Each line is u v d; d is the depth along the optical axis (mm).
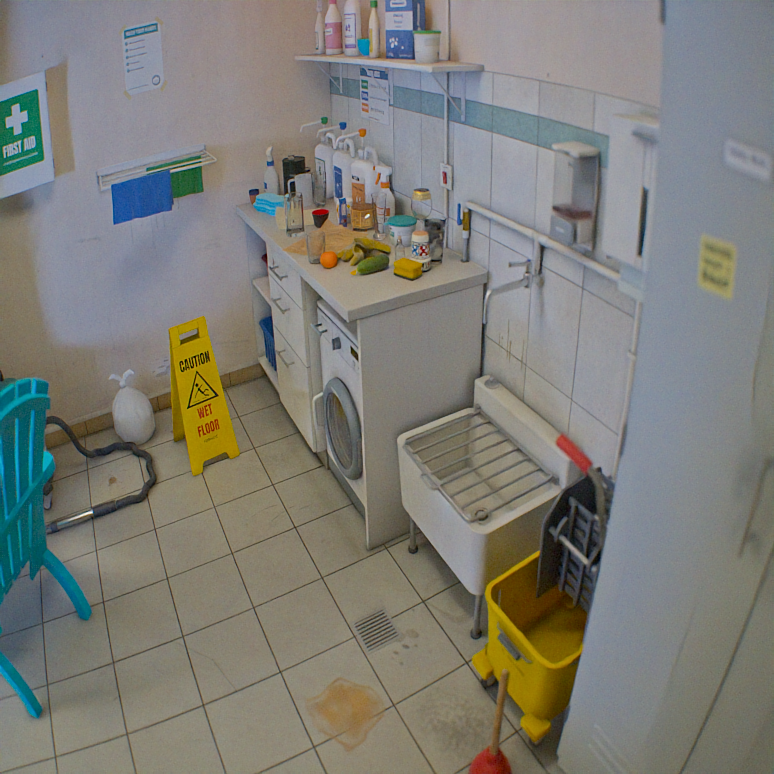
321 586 2321
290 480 2847
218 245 3227
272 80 3058
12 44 2256
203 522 2612
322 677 1984
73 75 2497
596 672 1401
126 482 2829
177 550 2467
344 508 2686
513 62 1906
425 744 1772
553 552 1831
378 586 2318
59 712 1766
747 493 921
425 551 2464
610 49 1525
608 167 1488
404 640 2109
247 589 2305
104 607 2190
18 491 1739
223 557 2442
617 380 1794
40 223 2658
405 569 2387
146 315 3139
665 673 1173
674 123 913
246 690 1932
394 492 2432
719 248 890
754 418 885
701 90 843
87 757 1645
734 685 987
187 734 1775
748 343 873
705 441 995
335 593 2292
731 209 850
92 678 1908
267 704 1891
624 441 1191
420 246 2255
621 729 1338
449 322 2283
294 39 3035
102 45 2523
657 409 1093
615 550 1272
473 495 2353
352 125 3077
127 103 2702
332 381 2503
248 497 2750
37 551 1968
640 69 1450
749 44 730
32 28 2286
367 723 1839
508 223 2078
